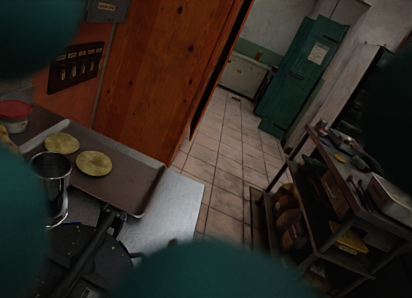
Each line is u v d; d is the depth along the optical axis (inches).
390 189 43.56
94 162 27.47
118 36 51.41
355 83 97.57
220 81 223.06
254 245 71.03
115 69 54.82
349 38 111.54
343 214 41.41
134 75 54.06
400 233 36.37
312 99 132.34
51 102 41.32
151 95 54.81
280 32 214.22
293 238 60.70
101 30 46.27
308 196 62.20
